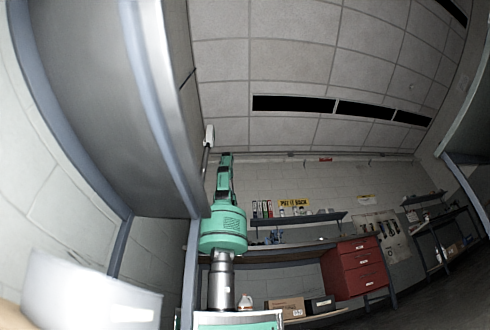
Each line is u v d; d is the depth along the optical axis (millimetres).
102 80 330
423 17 1195
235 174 2993
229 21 1717
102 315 187
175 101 406
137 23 238
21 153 244
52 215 360
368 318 1141
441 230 1996
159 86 371
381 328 695
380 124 2867
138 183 638
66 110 364
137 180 624
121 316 235
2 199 171
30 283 148
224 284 898
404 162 3227
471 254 1211
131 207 776
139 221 948
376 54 1898
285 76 2300
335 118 2817
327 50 1972
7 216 182
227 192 1381
